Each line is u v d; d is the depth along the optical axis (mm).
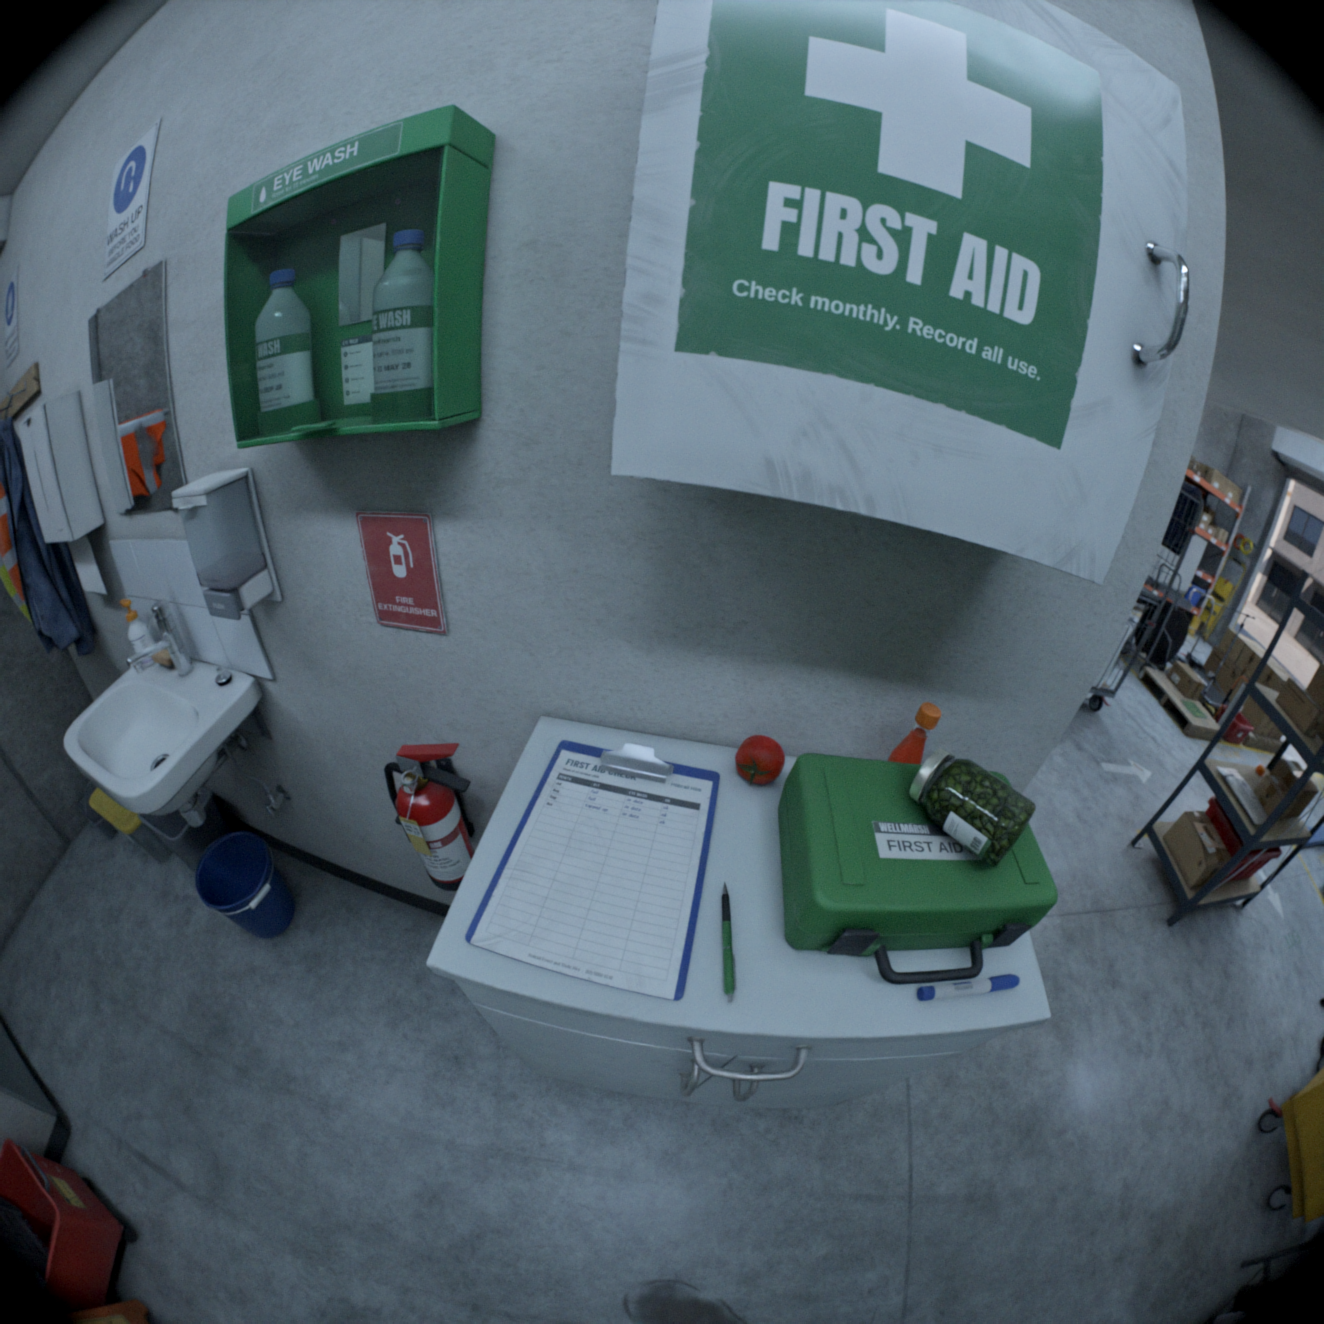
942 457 295
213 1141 516
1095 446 255
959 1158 726
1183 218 108
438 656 693
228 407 480
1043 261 189
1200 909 1215
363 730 829
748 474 329
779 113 170
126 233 250
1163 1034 829
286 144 247
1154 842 1439
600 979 417
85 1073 415
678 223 231
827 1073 552
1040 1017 363
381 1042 932
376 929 1198
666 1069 604
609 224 349
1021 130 128
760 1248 600
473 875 497
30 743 813
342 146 219
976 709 610
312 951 1085
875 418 290
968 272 213
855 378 276
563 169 312
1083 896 1394
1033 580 489
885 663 593
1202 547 2599
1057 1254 364
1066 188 145
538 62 224
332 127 246
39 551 592
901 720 640
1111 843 1603
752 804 621
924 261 217
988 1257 446
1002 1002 387
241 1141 559
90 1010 584
